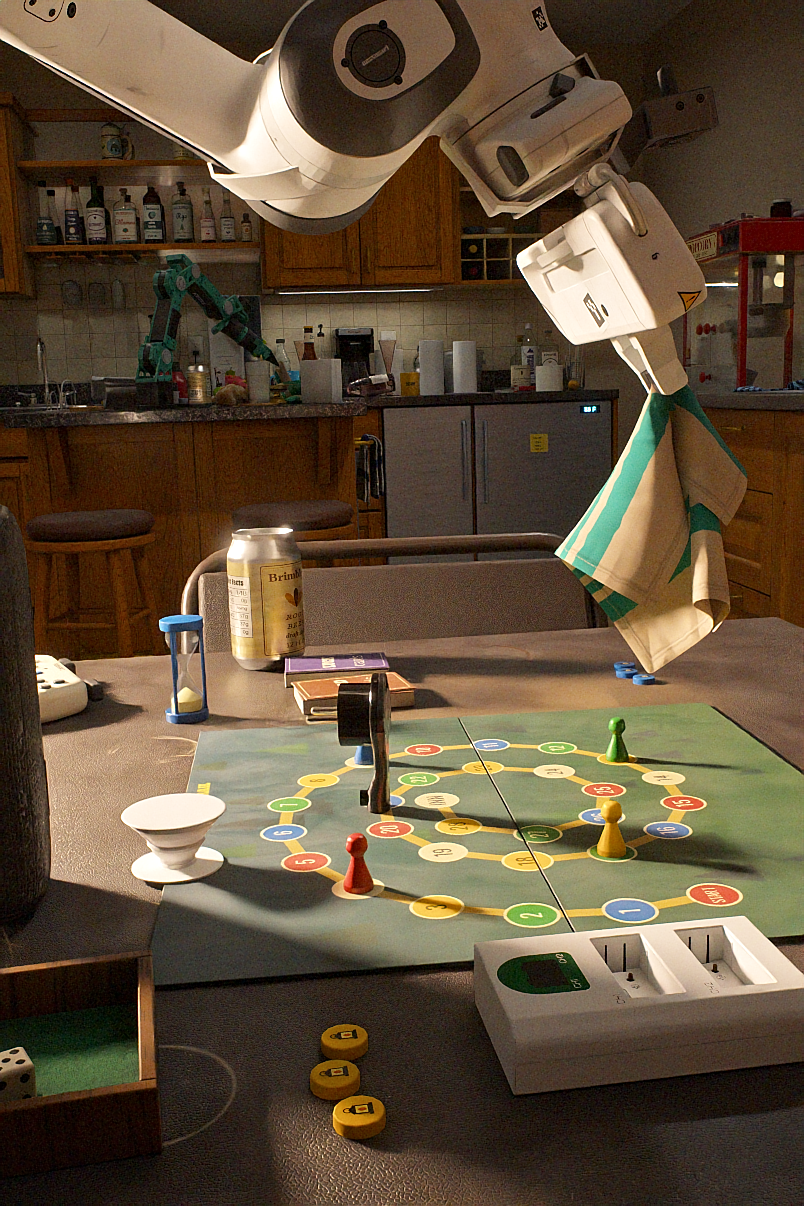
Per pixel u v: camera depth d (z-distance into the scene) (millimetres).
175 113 721
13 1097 409
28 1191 377
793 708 894
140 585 3214
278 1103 420
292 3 4731
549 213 5350
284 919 559
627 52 5452
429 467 5048
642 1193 367
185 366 5425
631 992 463
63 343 5339
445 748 813
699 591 717
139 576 3206
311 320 5463
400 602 1303
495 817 681
